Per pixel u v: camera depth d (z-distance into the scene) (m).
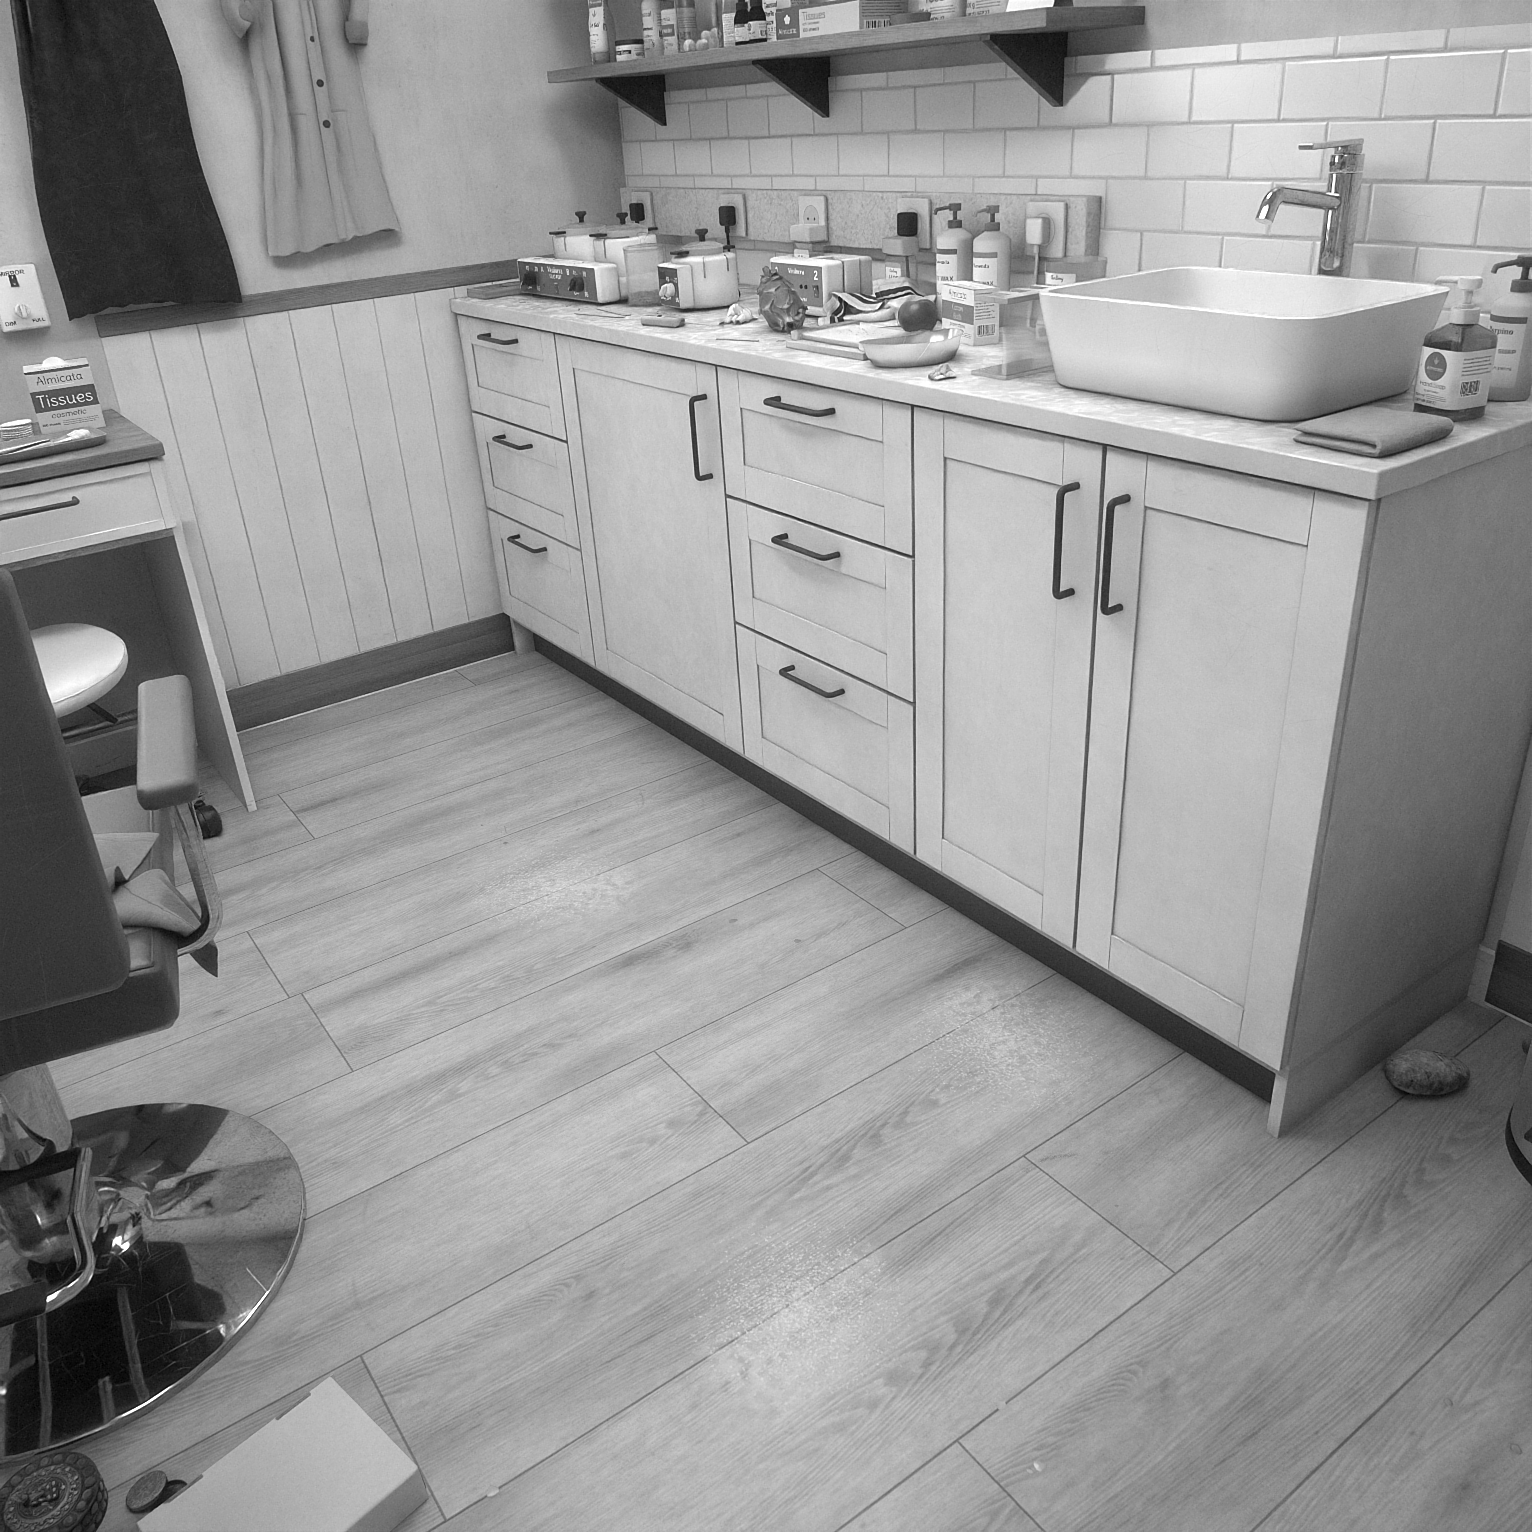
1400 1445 1.306
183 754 1.346
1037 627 1.755
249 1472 1.306
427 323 2.994
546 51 2.939
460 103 2.870
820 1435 1.360
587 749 2.871
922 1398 1.392
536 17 2.900
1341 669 1.386
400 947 2.224
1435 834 1.660
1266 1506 1.259
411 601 3.207
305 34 2.594
